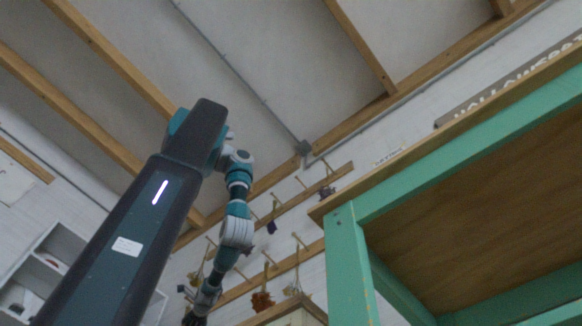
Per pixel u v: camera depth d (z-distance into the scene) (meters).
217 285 1.268
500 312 1.049
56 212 2.669
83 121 2.763
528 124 0.701
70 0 2.388
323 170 2.499
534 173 0.860
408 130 2.124
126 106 2.781
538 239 0.968
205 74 2.616
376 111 2.508
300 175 2.690
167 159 0.920
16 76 2.546
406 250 1.012
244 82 2.602
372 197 0.876
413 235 0.982
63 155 2.986
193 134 1.092
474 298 1.105
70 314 0.533
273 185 2.884
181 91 2.694
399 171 0.876
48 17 2.453
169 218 0.768
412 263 1.038
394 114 2.372
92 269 0.603
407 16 2.339
